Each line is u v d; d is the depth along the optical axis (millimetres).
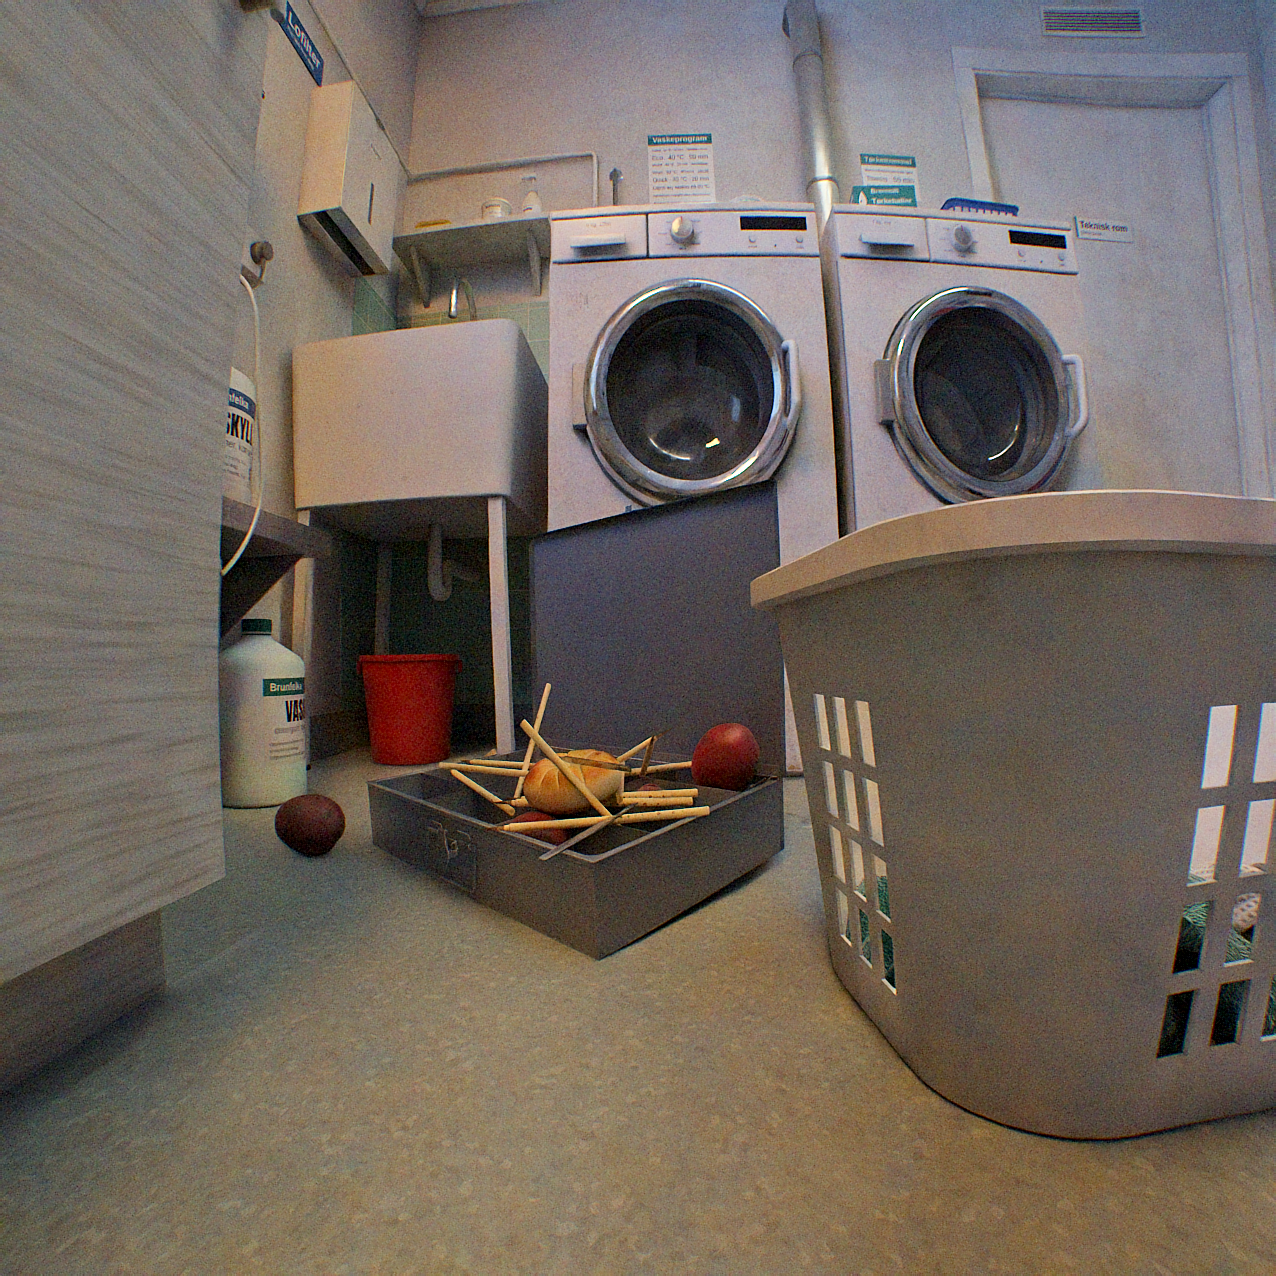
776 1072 335
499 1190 251
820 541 1231
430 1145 277
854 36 1853
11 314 246
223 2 368
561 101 1916
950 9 1831
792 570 385
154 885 333
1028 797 242
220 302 392
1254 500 197
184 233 352
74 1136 259
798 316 1246
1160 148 1848
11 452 249
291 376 1358
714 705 773
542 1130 293
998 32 1817
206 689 391
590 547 928
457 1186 252
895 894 326
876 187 1287
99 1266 200
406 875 684
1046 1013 248
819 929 528
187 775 369
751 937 522
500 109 1931
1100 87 1810
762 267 1254
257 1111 288
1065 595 224
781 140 1860
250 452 927
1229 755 518
